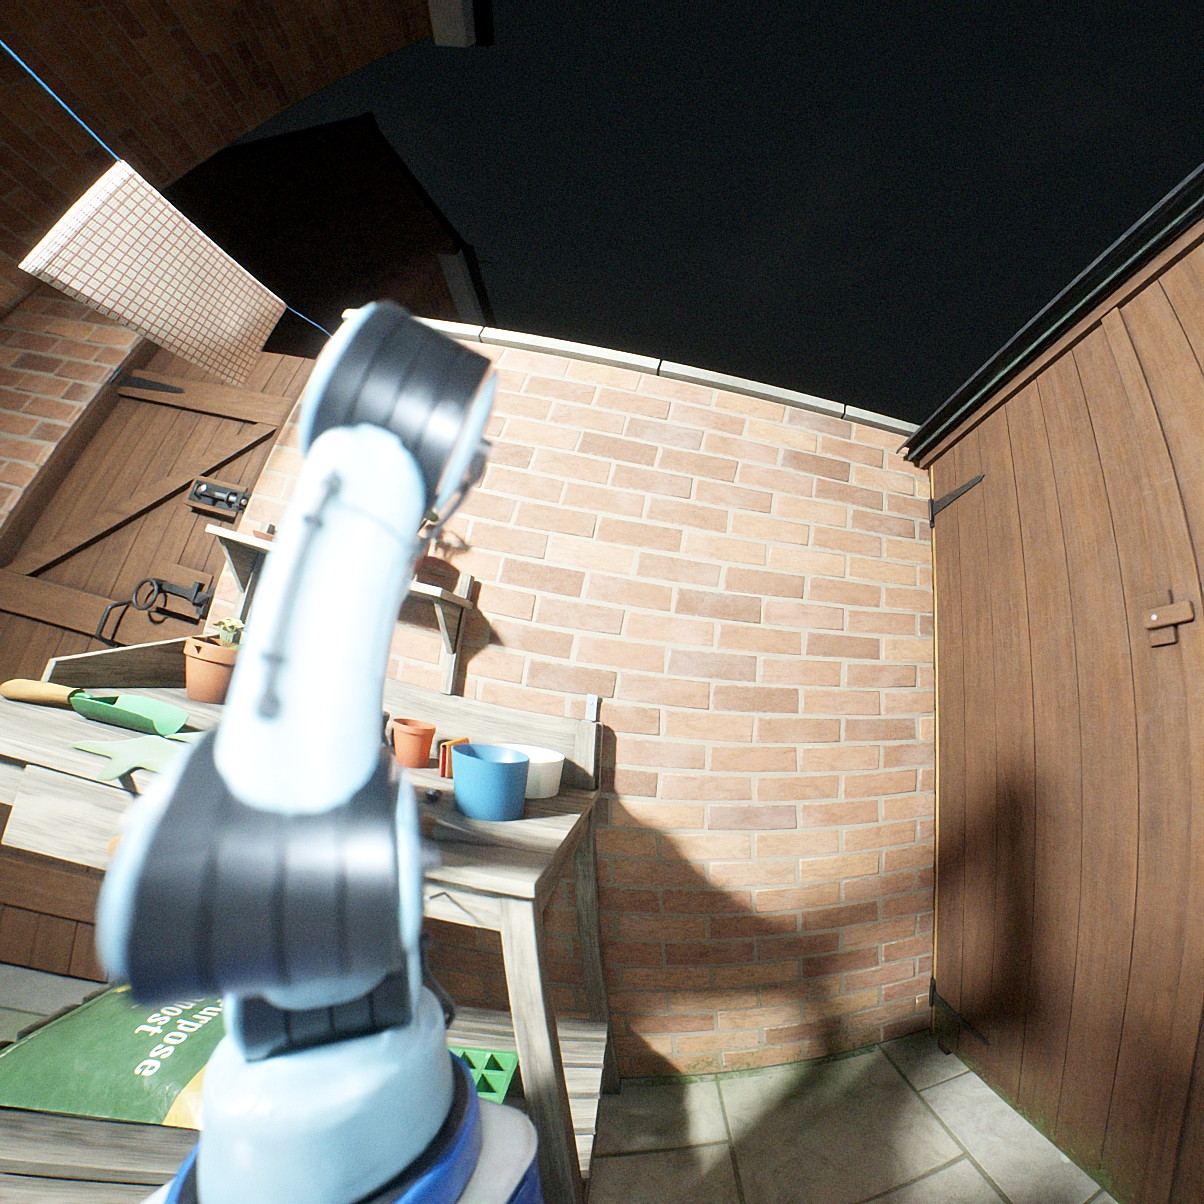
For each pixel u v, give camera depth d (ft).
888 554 4.286
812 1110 1.529
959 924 2.601
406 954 0.385
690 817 2.715
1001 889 2.374
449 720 2.040
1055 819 2.199
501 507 2.789
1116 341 2.422
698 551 3.478
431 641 2.207
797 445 4.245
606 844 2.350
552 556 2.894
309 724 0.254
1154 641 1.917
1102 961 1.545
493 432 2.899
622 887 2.265
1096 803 1.989
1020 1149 1.130
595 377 3.495
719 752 3.004
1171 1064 0.908
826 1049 2.210
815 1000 2.426
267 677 0.214
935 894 3.031
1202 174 1.691
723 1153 1.037
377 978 0.279
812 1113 1.499
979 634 3.279
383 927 0.213
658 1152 0.930
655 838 2.538
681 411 3.806
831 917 2.820
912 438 4.332
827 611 3.815
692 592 3.344
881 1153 1.171
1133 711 1.963
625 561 3.172
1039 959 1.888
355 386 0.380
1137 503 2.207
